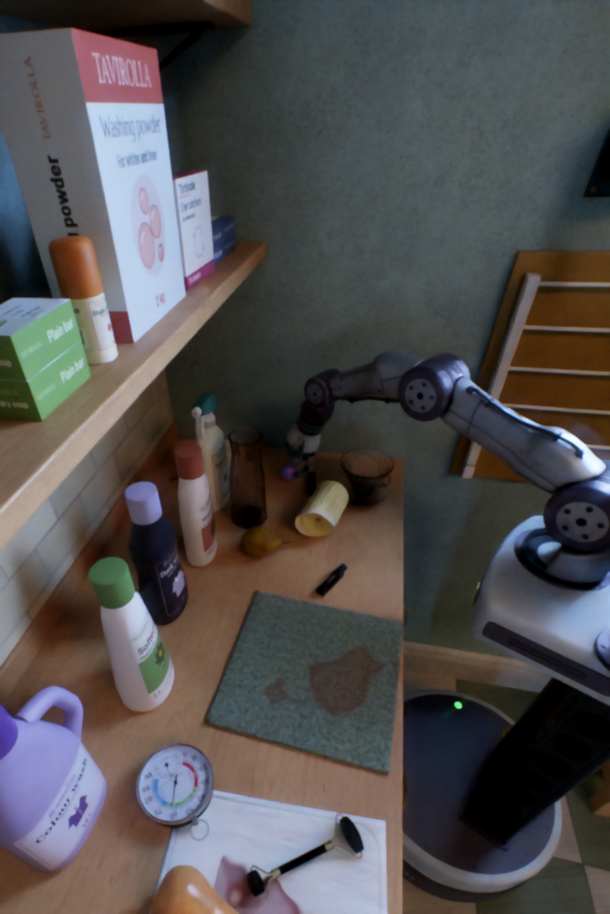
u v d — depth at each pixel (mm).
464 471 1106
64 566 847
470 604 1470
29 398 385
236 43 743
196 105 804
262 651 771
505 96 714
